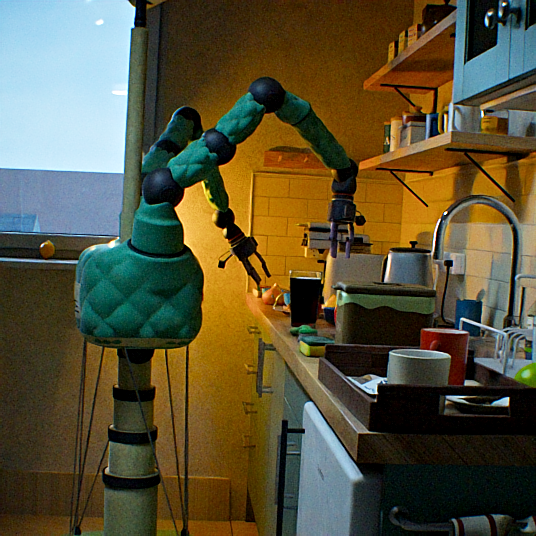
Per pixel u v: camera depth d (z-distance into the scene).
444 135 2.262
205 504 3.734
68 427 3.668
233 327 3.691
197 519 3.737
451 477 1.253
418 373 1.300
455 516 1.259
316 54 3.620
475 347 2.315
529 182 2.295
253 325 3.698
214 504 3.737
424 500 1.253
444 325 2.682
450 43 2.457
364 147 3.672
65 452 3.677
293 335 2.320
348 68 3.637
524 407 1.271
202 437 3.721
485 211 2.640
